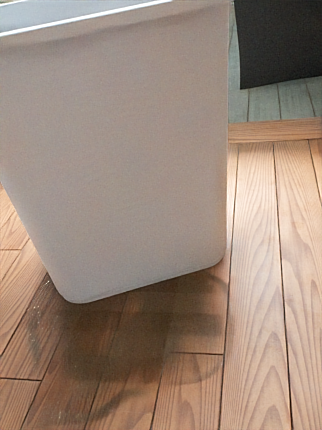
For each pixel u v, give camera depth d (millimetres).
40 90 495
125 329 653
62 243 625
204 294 687
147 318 664
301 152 1010
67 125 527
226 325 642
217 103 563
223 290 689
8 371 623
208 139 589
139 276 703
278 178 934
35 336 668
